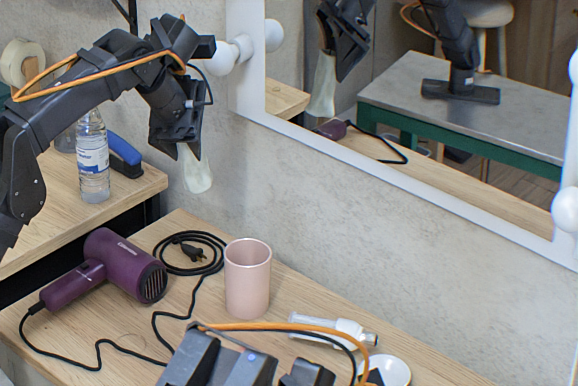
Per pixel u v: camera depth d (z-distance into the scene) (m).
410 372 1.608
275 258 2.034
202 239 2.021
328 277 1.927
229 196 2.085
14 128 1.447
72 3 2.291
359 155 1.699
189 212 2.108
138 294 1.842
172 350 1.743
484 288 1.621
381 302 1.832
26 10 2.450
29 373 1.831
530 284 1.538
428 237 1.689
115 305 1.873
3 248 1.512
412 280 1.751
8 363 1.888
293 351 1.716
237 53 1.805
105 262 1.889
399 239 1.746
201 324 1.038
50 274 2.075
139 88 1.585
